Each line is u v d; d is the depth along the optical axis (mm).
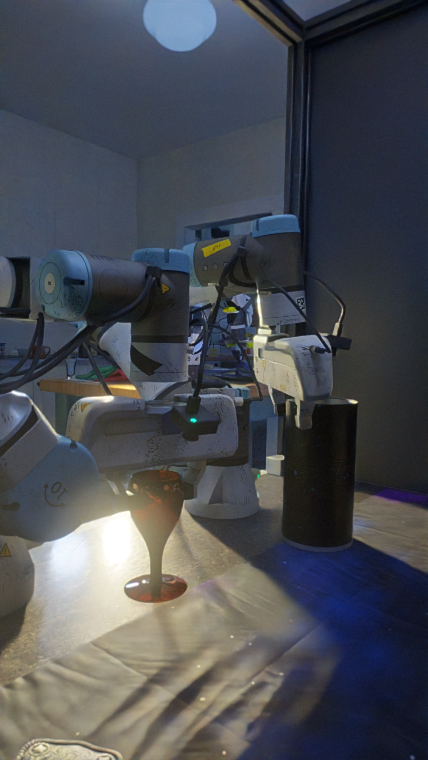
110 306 485
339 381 1089
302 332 1128
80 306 463
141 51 3057
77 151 4384
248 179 4114
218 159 4293
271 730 375
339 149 1067
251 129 4076
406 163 981
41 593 573
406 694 416
